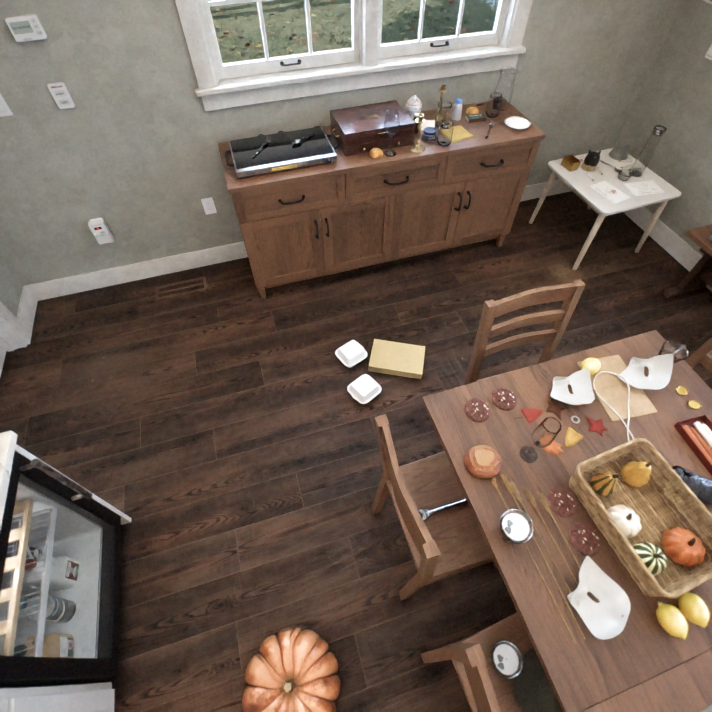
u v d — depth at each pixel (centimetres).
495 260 306.8
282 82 225.5
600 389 153.9
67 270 276.9
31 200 237.3
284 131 250.3
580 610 112.4
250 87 222.8
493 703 87.5
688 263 297.9
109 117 218.0
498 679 128.2
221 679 164.2
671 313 275.5
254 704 144.8
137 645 170.9
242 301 284.3
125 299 286.2
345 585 183.5
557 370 159.5
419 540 112.7
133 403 238.3
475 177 256.5
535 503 129.6
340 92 242.7
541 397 152.6
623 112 312.8
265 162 219.9
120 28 192.4
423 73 246.5
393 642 171.0
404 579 184.7
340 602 179.7
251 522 199.6
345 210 246.9
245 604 179.4
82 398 240.3
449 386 243.7
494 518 127.7
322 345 261.9
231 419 232.0
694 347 258.8
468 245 316.7
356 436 225.6
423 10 229.0
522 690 125.8
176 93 218.7
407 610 177.7
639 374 156.3
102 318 276.2
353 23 223.5
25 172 225.7
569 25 251.7
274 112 240.4
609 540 122.1
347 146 227.9
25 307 269.4
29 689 115.2
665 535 120.6
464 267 302.6
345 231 259.8
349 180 232.5
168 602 180.0
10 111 203.2
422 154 233.0
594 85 288.1
